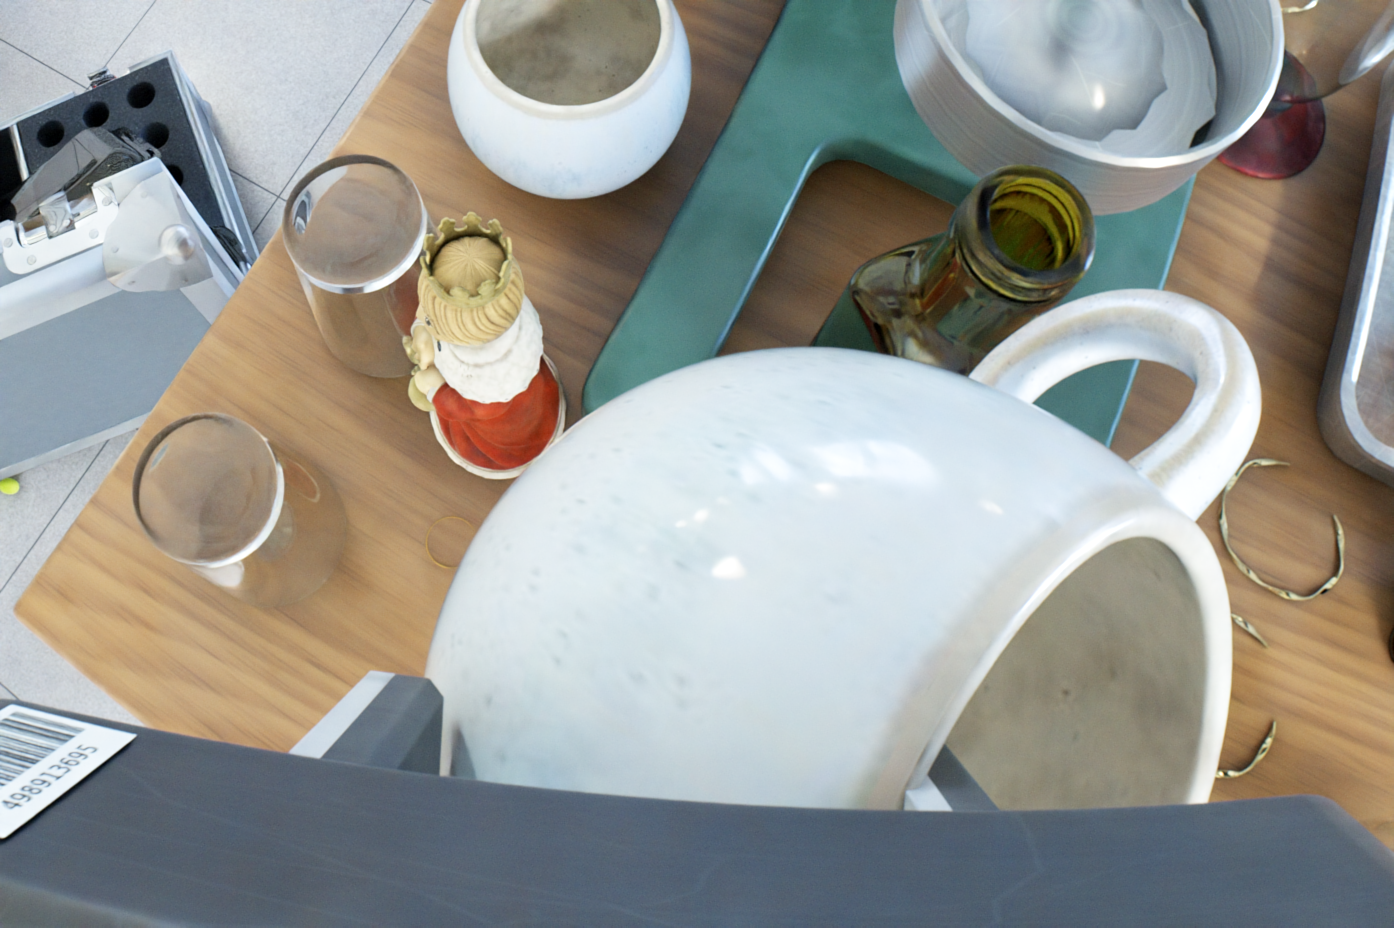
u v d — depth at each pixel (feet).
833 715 0.293
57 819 0.193
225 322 1.632
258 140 4.805
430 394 1.301
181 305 3.080
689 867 0.174
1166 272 1.225
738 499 0.364
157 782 0.211
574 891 0.169
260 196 4.675
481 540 0.462
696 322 1.364
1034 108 0.893
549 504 0.427
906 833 0.177
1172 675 0.381
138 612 1.455
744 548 0.347
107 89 4.455
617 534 0.385
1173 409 1.230
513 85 1.673
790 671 0.308
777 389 0.411
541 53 1.682
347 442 1.505
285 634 1.398
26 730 0.231
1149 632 0.397
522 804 0.203
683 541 0.363
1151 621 0.395
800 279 1.455
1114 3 0.887
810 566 0.329
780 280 1.462
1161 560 0.374
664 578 0.357
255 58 5.009
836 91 1.461
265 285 1.645
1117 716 0.412
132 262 2.804
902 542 0.320
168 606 1.451
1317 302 1.226
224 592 1.443
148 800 0.204
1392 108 1.210
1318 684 1.012
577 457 0.442
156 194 2.882
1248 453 1.172
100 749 0.224
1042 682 0.461
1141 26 0.874
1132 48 0.864
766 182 1.427
